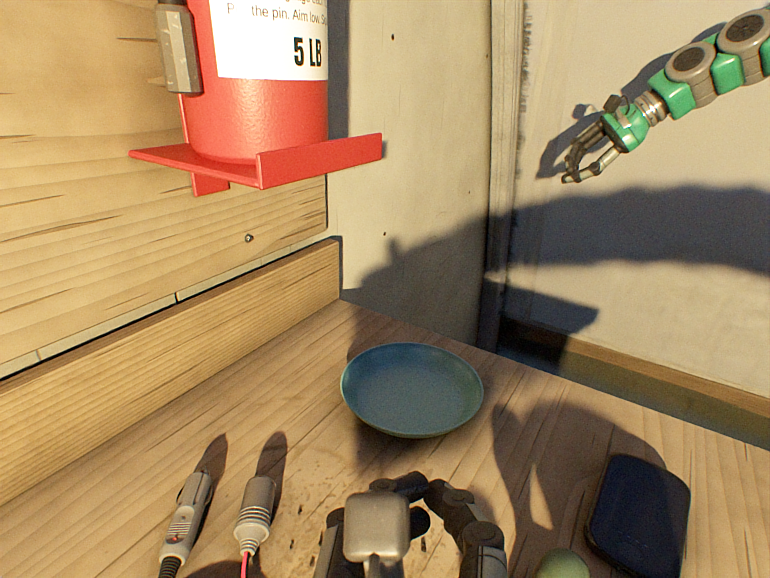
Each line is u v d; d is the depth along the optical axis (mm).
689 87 729
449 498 254
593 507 350
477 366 531
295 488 368
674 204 1058
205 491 342
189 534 311
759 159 912
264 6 294
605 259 1241
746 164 929
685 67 724
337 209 666
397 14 657
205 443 405
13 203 311
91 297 374
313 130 352
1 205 305
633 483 368
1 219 307
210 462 387
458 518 238
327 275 620
